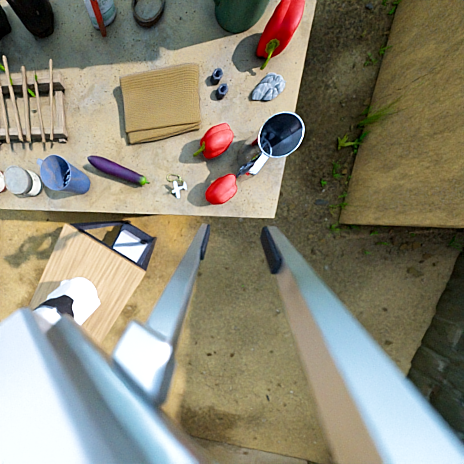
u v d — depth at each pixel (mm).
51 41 377
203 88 355
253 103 348
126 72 369
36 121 418
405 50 795
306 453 1464
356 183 971
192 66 324
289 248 53
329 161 1008
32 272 1476
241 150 350
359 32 875
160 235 1243
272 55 315
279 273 52
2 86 379
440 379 1049
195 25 335
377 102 892
